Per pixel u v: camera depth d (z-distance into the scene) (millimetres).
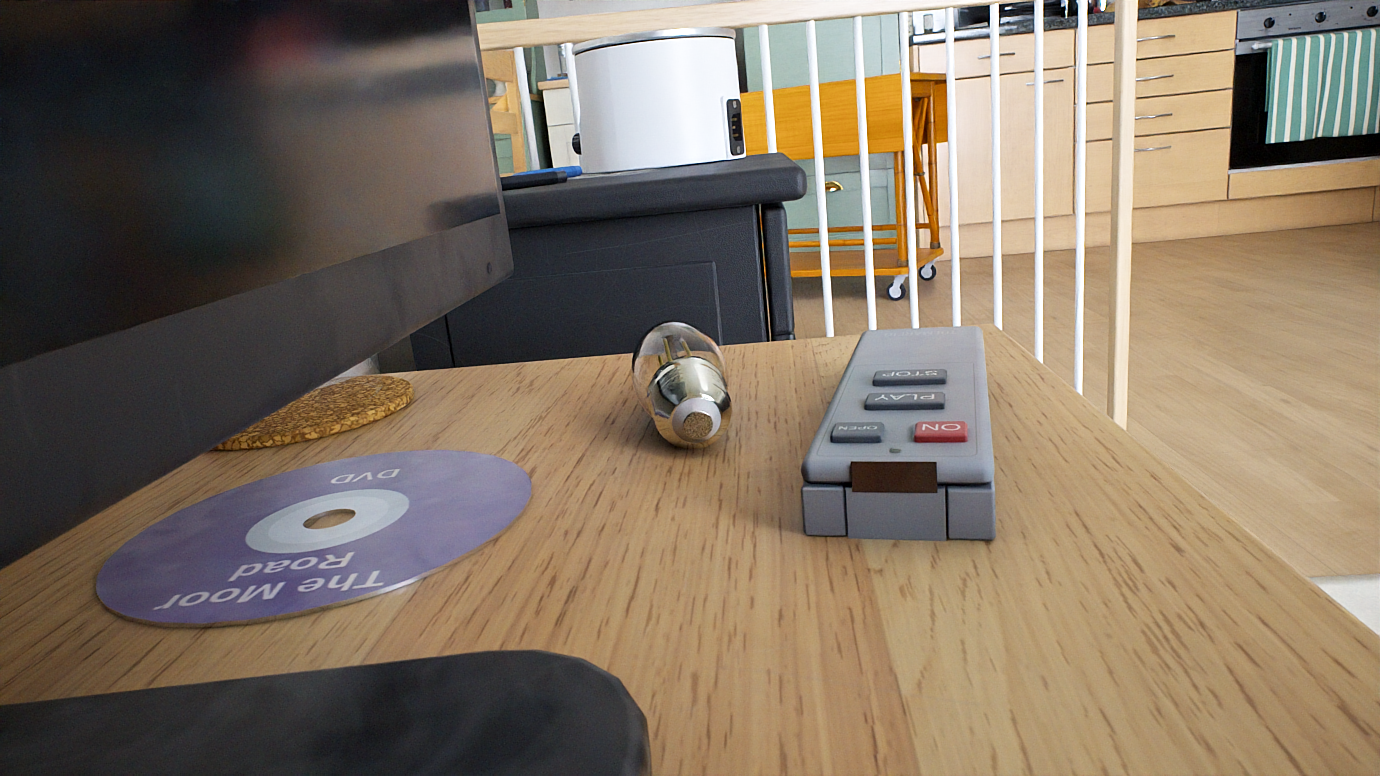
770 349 430
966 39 3587
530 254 617
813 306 3172
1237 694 153
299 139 191
